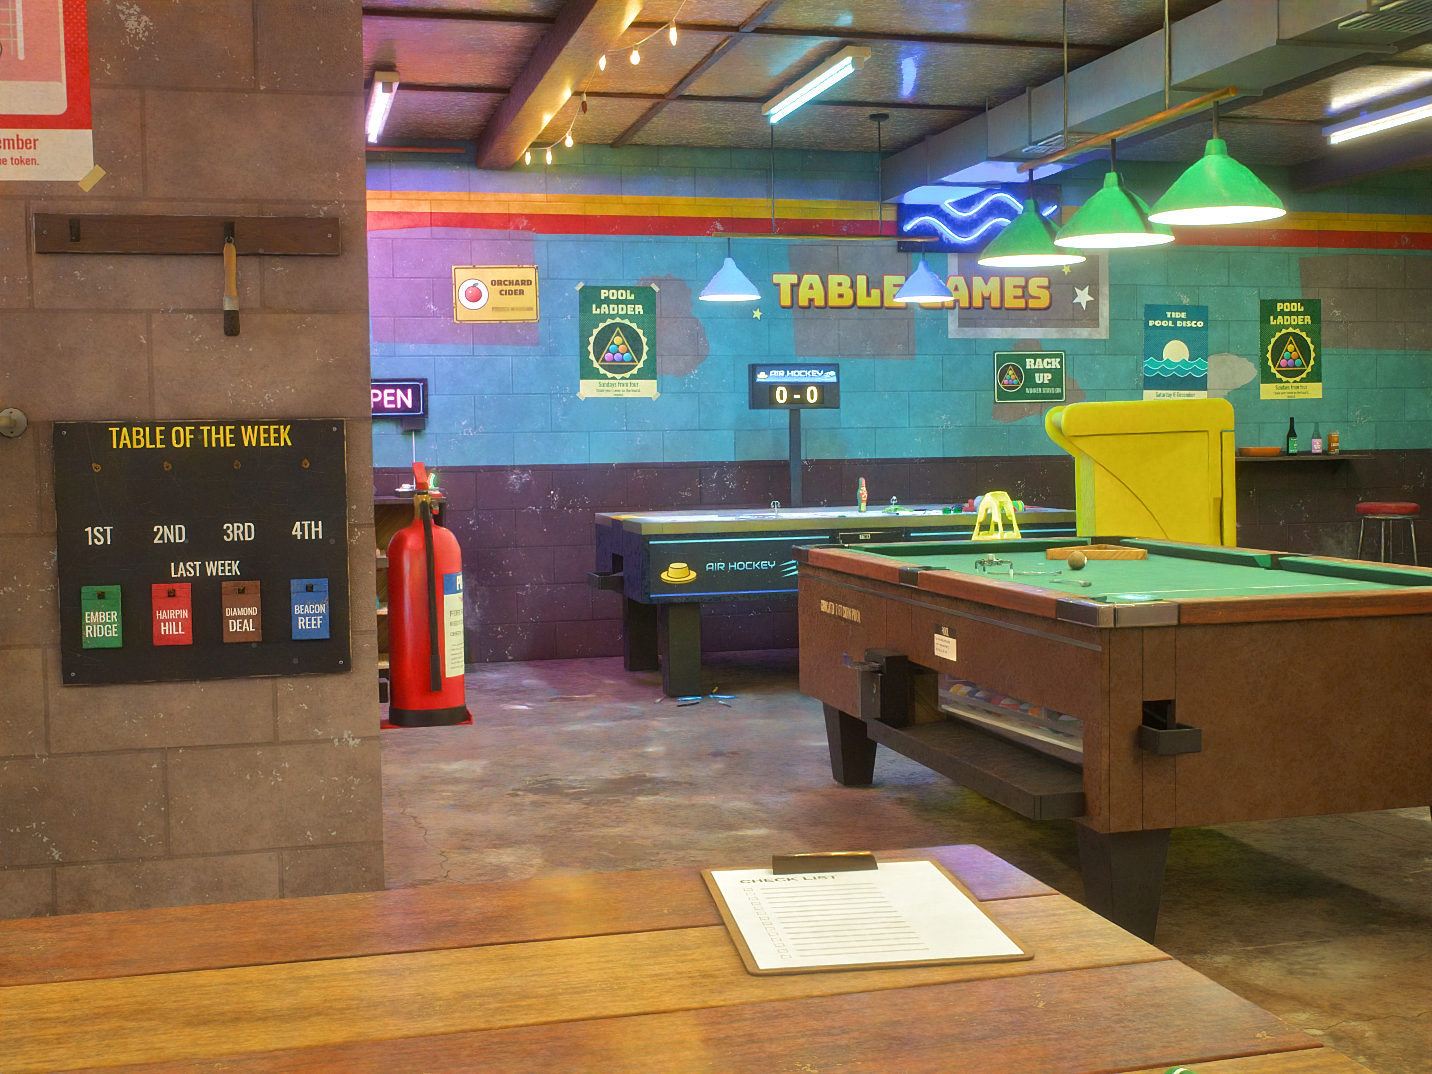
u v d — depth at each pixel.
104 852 3.113
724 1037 1.160
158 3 3.061
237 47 3.100
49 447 3.053
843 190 9.355
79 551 3.061
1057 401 9.743
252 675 3.150
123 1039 1.169
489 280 8.888
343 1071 1.105
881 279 9.437
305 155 3.140
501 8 6.142
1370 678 3.826
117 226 3.046
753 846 4.854
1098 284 9.773
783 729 6.798
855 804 5.389
